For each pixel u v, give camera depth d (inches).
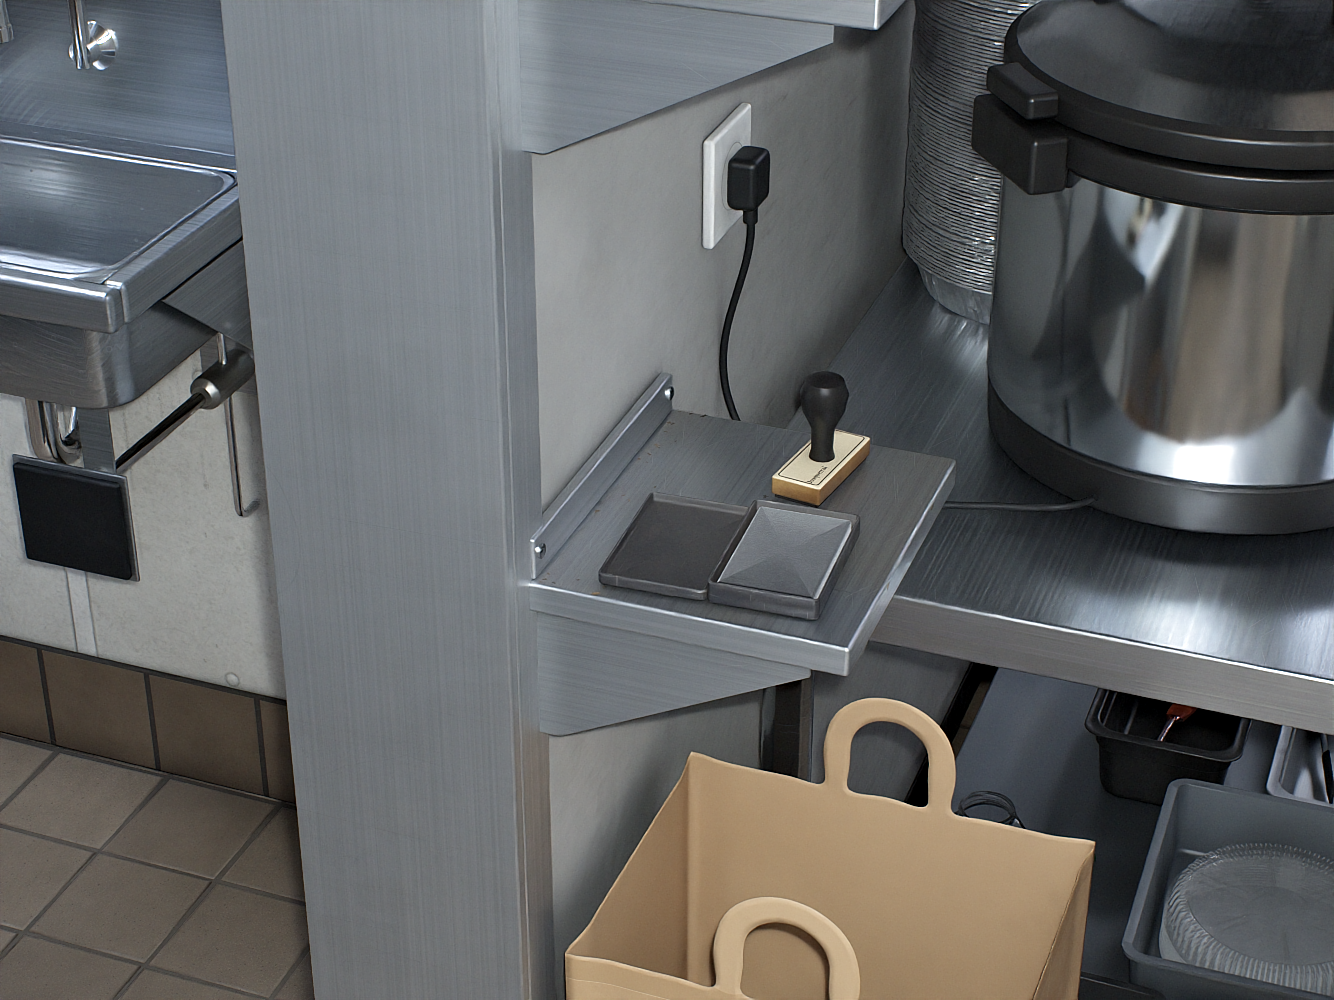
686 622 58.98
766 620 58.69
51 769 118.72
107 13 96.50
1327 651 66.80
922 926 73.81
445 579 59.40
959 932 73.40
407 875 64.77
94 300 86.20
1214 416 69.10
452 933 65.21
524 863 63.72
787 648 58.26
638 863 70.36
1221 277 67.00
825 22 50.26
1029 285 71.50
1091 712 107.37
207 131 97.49
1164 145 65.66
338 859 65.43
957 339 83.62
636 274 64.48
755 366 76.62
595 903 71.02
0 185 100.08
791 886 74.92
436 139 53.49
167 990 104.81
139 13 95.95
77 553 94.53
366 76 53.36
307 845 65.60
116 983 105.19
